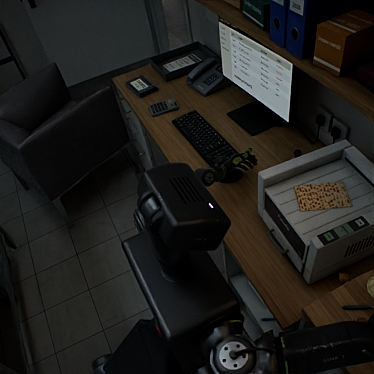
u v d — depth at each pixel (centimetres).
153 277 76.9
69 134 202.8
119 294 211.2
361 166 114.6
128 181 263.3
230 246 129.6
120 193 257.4
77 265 226.8
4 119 212.6
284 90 136.1
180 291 74.2
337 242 100.8
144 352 102.9
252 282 120.7
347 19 86.2
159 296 74.1
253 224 133.7
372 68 84.5
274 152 153.9
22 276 227.7
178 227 55.7
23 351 176.4
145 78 198.0
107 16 278.0
